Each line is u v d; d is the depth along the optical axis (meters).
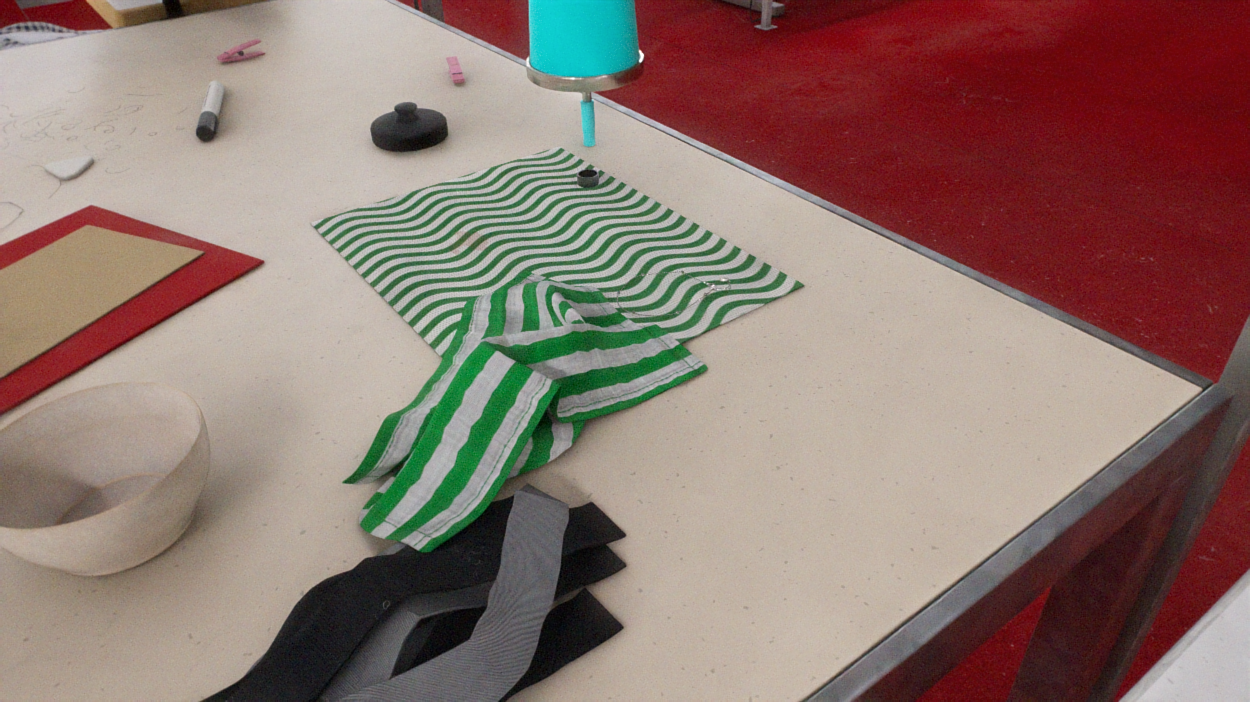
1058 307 1.934
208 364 0.538
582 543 0.399
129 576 0.405
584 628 0.372
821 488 0.438
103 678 0.362
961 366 0.515
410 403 0.482
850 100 2.982
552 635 0.369
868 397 0.495
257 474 0.458
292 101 0.909
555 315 0.538
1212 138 2.644
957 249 2.151
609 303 0.574
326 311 0.583
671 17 3.849
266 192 0.734
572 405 0.477
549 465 0.457
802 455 0.458
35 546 0.368
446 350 0.540
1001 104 2.914
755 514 0.425
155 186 0.749
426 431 0.435
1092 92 2.979
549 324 0.548
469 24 3.848
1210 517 1.429
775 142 2.711
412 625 0.336
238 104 0.906
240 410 0.501
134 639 0.377
